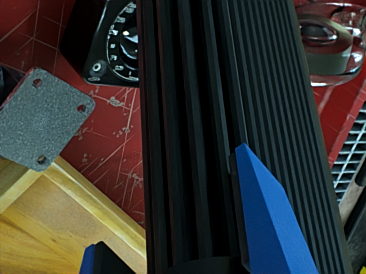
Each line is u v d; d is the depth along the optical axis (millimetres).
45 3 504
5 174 501
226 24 194
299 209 187
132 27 510
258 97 191
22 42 510
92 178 607
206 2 195
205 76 182
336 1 654
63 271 625
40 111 448
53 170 506
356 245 2411
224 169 163
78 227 608
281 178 187
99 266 165
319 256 189
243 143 161
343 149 2186
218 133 169
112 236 635
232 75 183
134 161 622
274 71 214
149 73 188
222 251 155
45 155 467
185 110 181
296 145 210
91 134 583
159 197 166
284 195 162
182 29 189
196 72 181
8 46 506
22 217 572
